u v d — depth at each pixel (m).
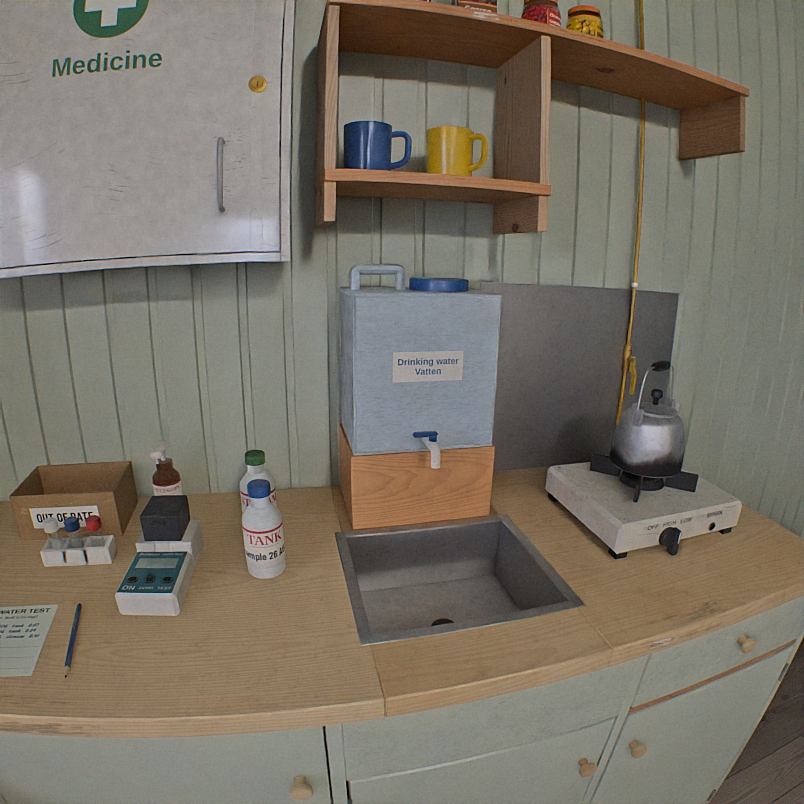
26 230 0.630
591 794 0.737
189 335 0.908
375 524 0.889
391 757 0.575
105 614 0.617
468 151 0.783
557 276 1.039
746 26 0.956
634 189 1.028
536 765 0.657
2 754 0.453
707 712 0.745
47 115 0.589
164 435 0.957
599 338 1.096
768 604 0.659
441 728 0.576
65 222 0.643
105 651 0.550
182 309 0.891
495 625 0.641
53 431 0.893
